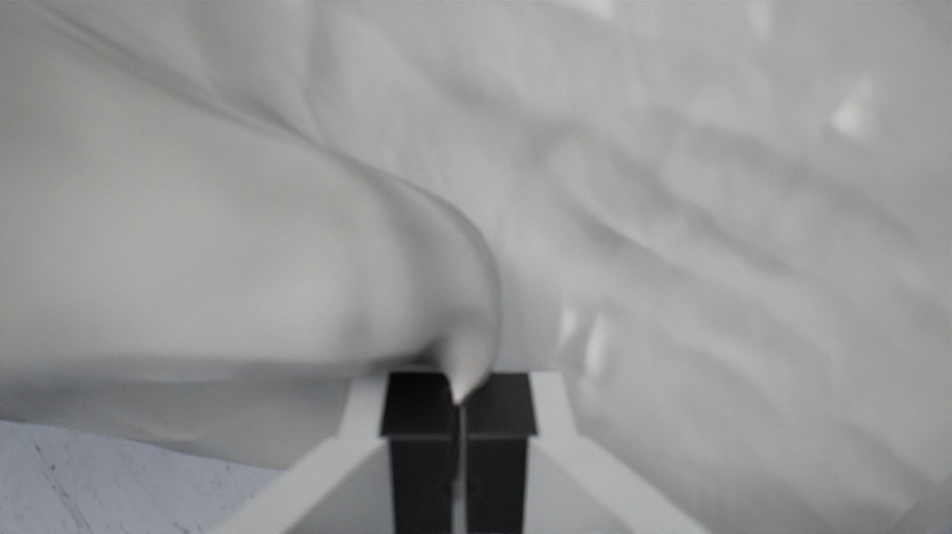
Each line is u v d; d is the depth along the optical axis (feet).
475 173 0.474
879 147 0.421
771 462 0.483
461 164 0.470
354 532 0.268
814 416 0.471
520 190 0.479
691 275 0.472
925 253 0.431
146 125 0.216
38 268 0.179
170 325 0.203
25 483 0.599
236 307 0.211
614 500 0.243
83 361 0.200
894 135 0.419
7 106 0.189
